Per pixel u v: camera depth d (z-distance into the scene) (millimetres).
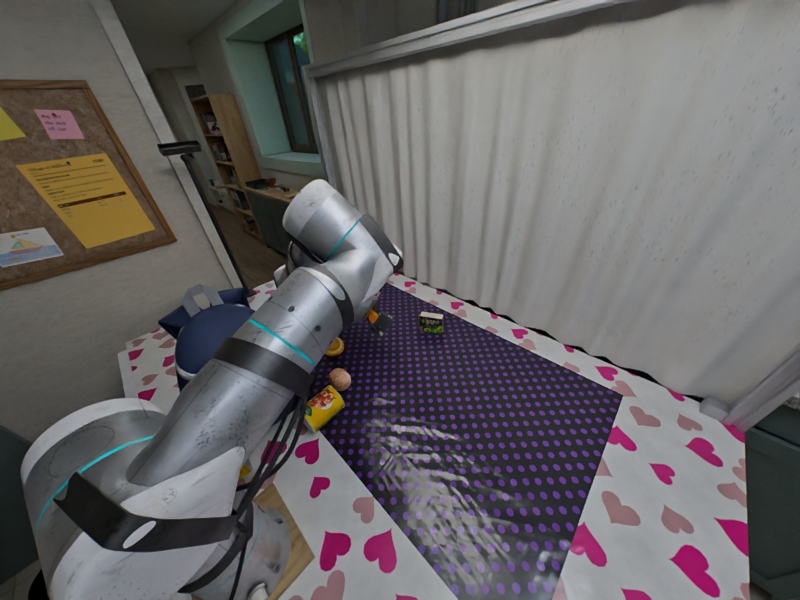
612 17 539
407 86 909
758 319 585
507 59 685
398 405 767
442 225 1081
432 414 738
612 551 495
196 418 261
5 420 1006
